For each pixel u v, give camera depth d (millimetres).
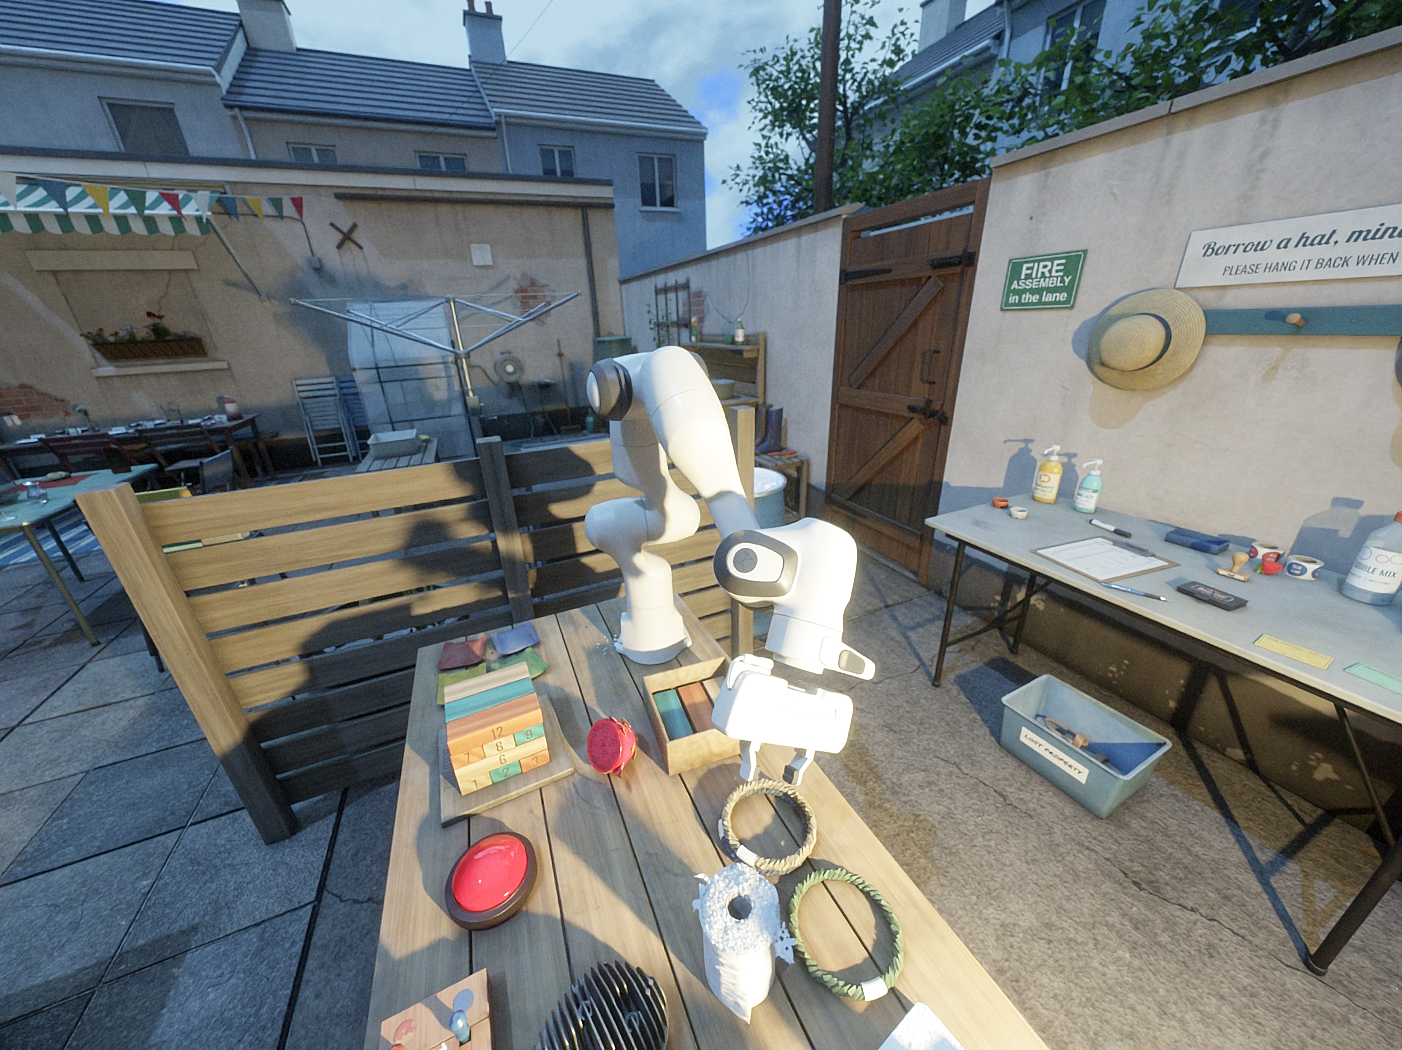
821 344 3257
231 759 1433
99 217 4287
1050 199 1888
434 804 836
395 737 1689
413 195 5594
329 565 3452
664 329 5427
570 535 1700
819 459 3508
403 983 608
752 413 1746
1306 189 1330
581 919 664
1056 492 1931
